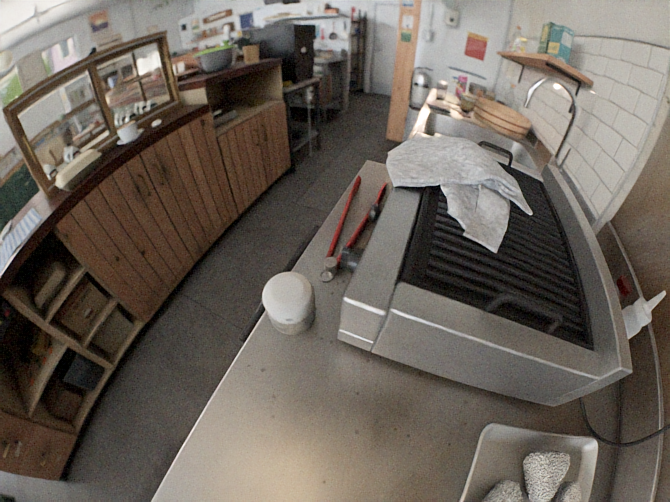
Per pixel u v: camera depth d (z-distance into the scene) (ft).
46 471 1.180
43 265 2.409
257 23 10.704
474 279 0.723
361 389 0.858
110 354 3.225
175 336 3.939
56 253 2.577
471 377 0.723
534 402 0.732
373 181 1.721
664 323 0.403
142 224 3.155
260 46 4.941
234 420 0.770
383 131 9.629
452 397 0.811
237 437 0.729
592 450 0.446
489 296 0.677
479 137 2.988
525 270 0.750
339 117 10.735
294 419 0.786
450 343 0.618
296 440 0.735
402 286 0.666
